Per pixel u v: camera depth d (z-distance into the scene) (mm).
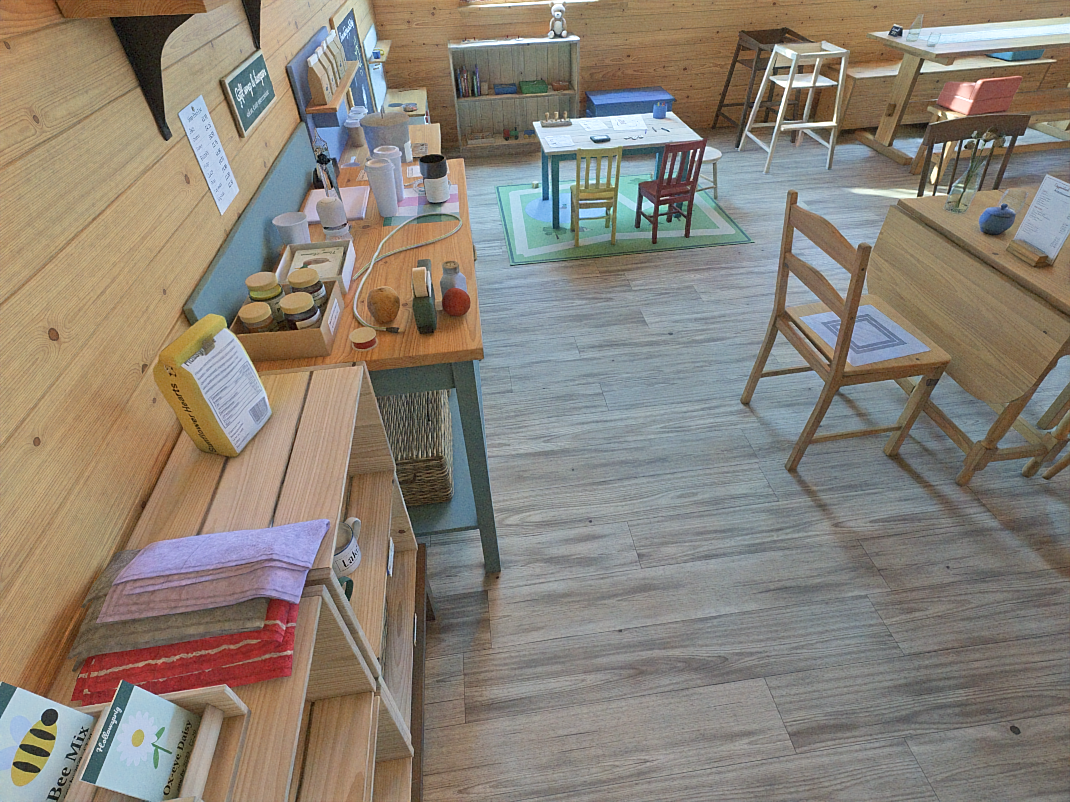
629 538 1883
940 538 1849
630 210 3839
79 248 807
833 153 4219
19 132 725
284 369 1111
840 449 2153
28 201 725
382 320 1260
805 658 1574
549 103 4818
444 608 1717
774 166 4371
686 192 3356
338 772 862
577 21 4476
